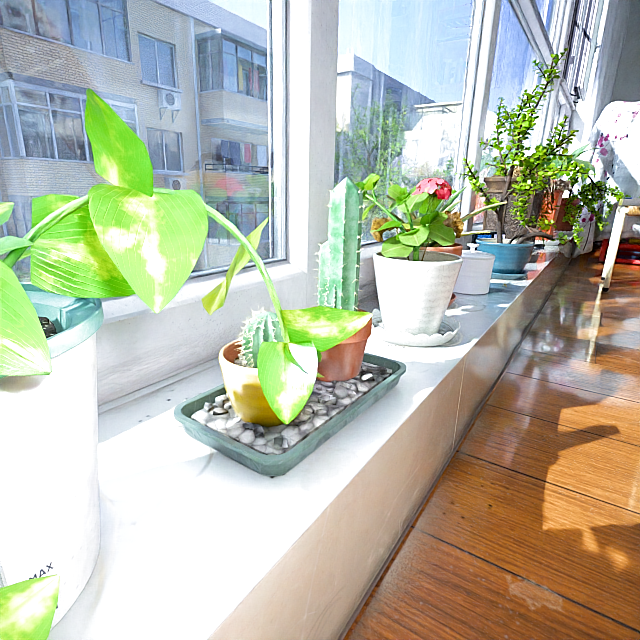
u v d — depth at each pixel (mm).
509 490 610
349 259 455
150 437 403
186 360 549
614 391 932
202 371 551
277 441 355
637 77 3568
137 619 233
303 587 315
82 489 230
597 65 3229
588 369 1048
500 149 1178
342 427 416
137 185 188
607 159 2689
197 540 286
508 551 505
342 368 471
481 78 1429
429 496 594
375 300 937
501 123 1189
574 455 697
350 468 365
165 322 510
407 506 520
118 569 263
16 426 178
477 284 1005
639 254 3268
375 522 428
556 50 2761
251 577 260
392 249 672
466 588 456
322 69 675
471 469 655
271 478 350
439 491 605
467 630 412
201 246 178
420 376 552
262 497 328
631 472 657
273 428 386
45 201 201
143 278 164
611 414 832
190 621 232
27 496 191
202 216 190
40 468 194
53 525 210
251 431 378
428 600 442
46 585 142
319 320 215
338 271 458
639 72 3553
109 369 460
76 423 215
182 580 257
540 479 636
